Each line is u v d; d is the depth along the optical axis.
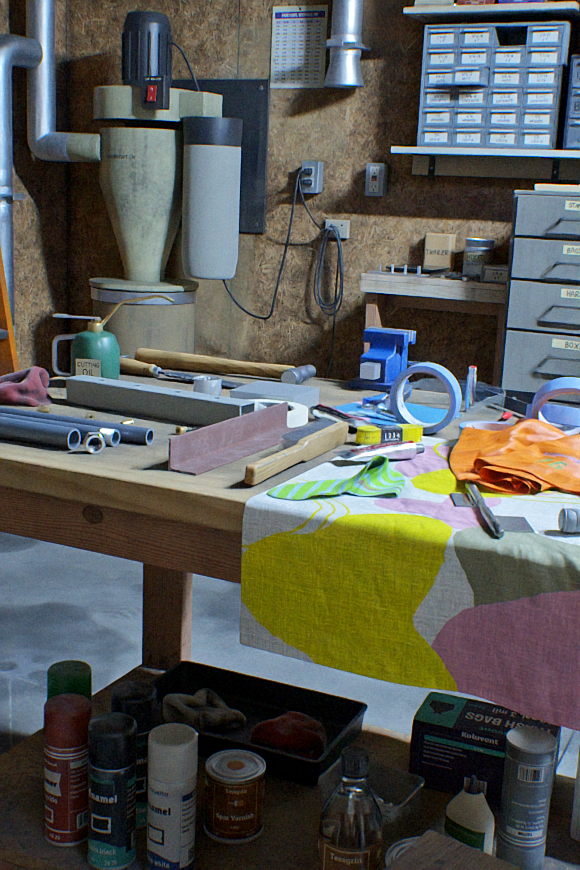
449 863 1.043
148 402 1.522
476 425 1.463
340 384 1.850
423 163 3.778
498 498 1.188
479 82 3.451
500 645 1.036
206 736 1.747
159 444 1.373
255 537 1.134
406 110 3.790
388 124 3.828
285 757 1.693
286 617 1.134
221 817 1.532
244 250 4.168
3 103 3.781
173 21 4.122
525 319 3.180
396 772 1.746
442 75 3.550
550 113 3.577
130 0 4.186
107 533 1.327
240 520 1.147
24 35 4.102
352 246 3.971
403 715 2.411
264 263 4.140
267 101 4.000
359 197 3.925
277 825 1.587
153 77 3.706
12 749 1.766
